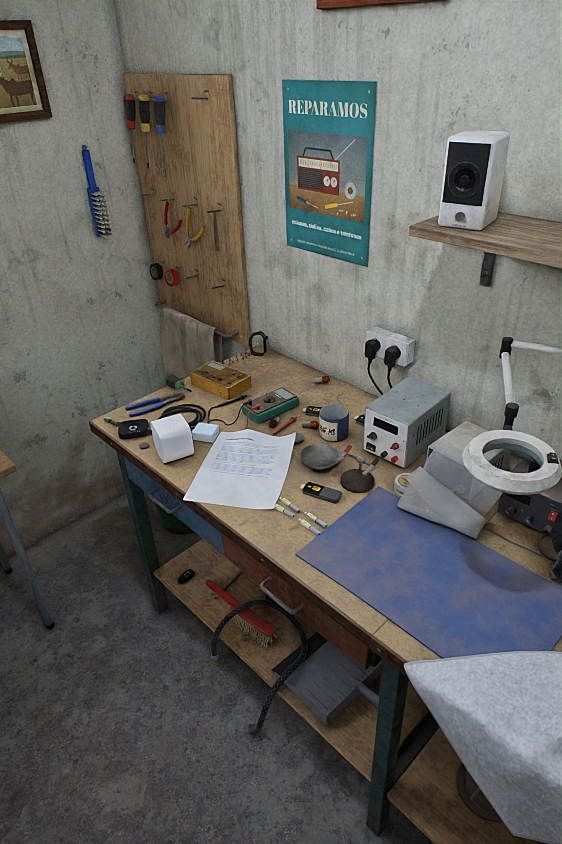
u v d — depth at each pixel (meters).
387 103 1.289
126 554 2.313
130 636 1.993
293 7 1.361
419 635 1.007
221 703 1.779
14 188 1.822
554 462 0.924
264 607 1.807
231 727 1.716
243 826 1.499
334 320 1.688
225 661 1.899
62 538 2.402
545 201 1.133
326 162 1.473
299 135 1.500
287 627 1.743
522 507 1.201
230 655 1.916
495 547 1.176
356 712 1.517
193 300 2.155
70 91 1.830
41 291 2.007
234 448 1.493
